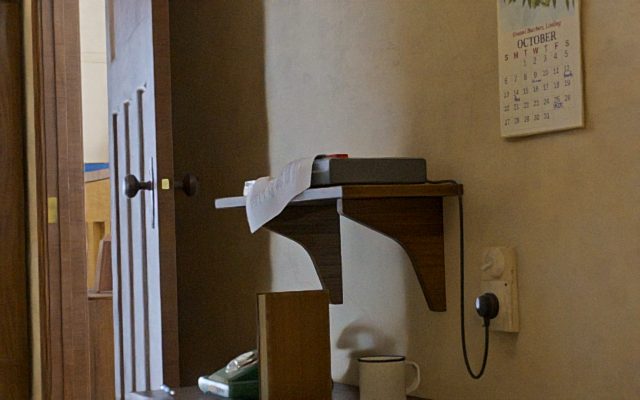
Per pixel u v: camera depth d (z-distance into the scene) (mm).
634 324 1933
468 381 2328
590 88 2014
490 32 2250
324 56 2803
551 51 2088
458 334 2354
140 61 3102
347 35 2710
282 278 3008
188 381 3547
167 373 2879
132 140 3403
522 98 2158
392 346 2565
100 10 8175
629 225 1939
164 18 2906
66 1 4844
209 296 3404
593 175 2011
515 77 2175
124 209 3508
